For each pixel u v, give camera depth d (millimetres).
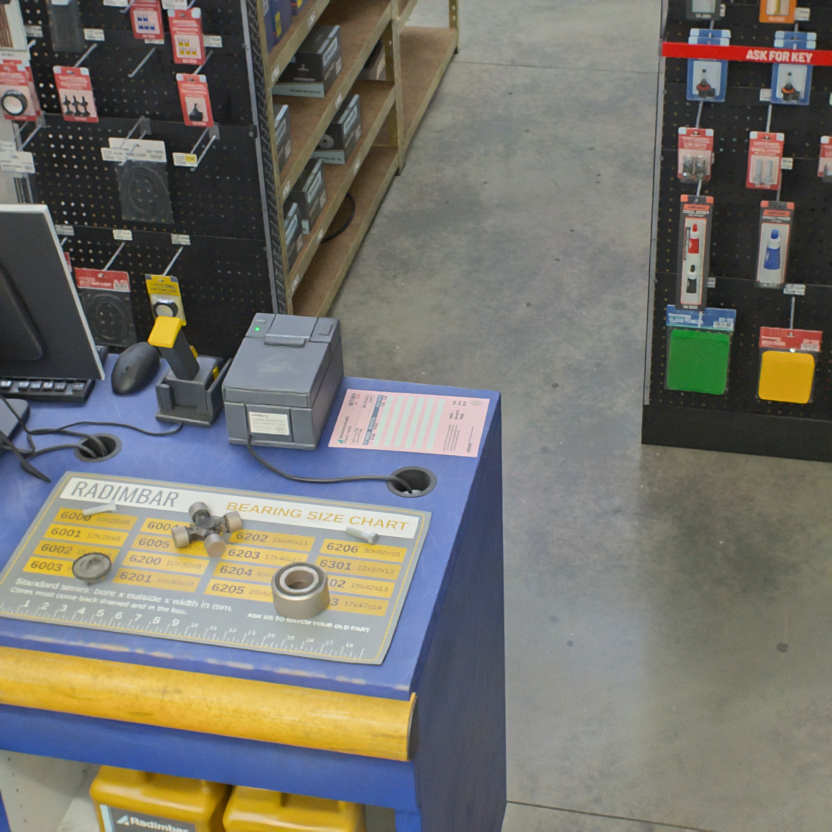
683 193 3638
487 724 2676
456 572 2253
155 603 2139
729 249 3691
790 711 3317
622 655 3463
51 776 2504
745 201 3616
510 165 5240
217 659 2055
